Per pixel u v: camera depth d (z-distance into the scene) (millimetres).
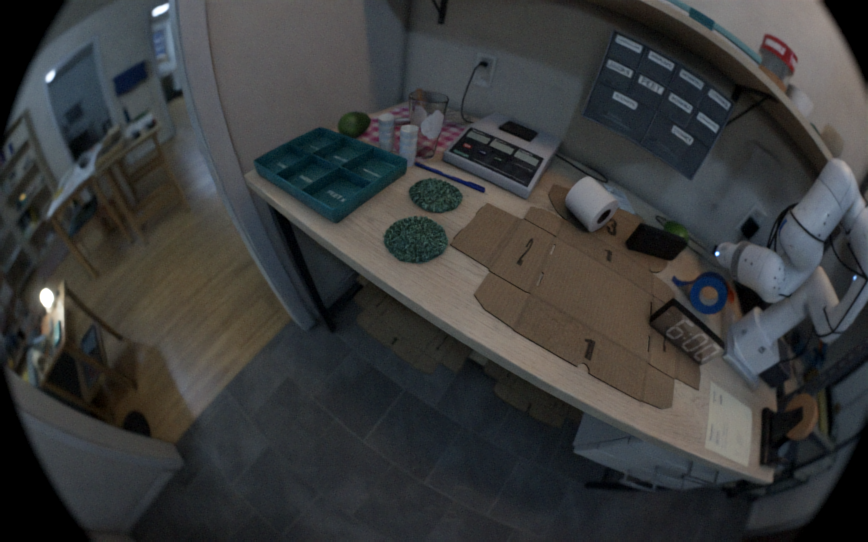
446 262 416
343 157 571
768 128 297
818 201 106
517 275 415
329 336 1179
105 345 700
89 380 397
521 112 763
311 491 711
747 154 388
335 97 696
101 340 563
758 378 301
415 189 517
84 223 742
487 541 658
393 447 904
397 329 1065
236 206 578
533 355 332
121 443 289
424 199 497
